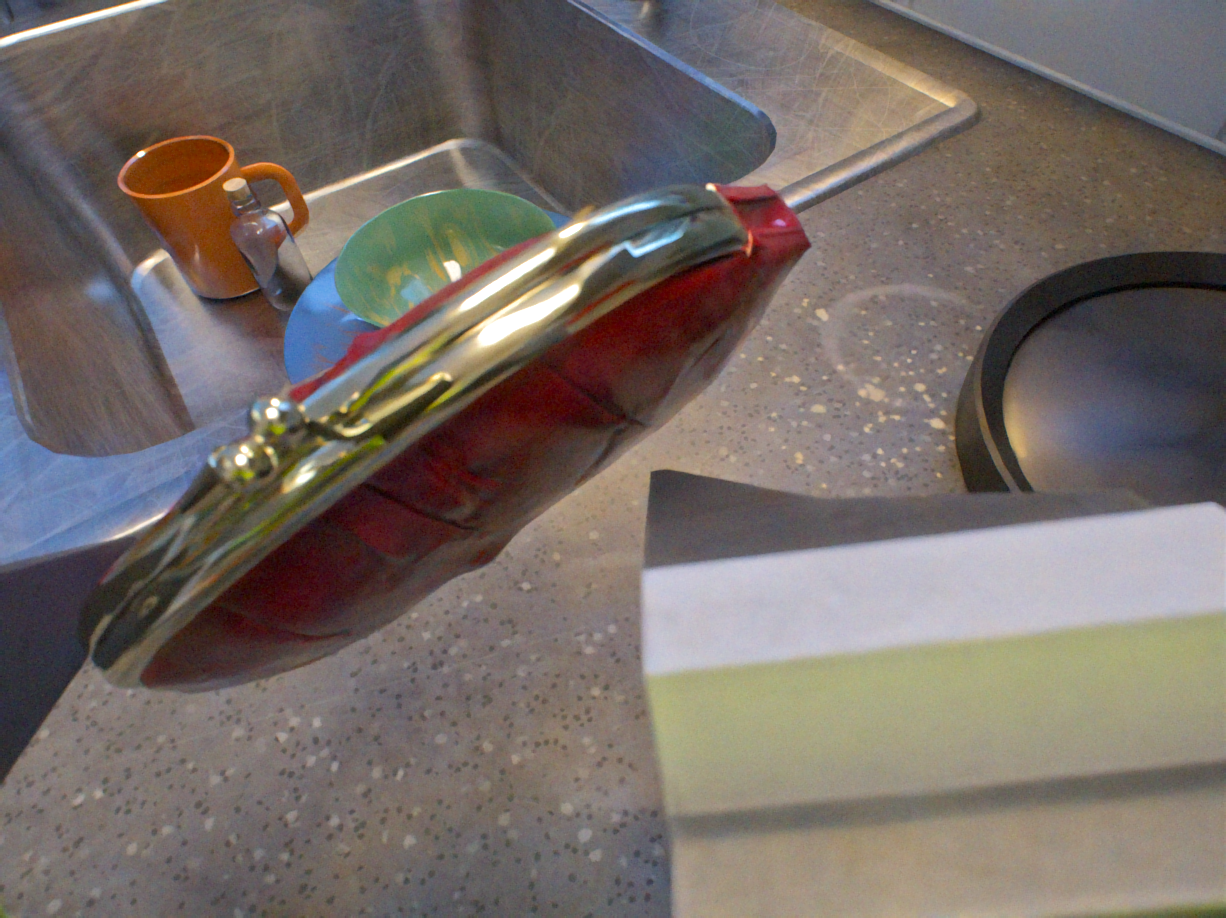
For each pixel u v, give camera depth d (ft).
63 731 0.698
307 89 2.035
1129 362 0.846
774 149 1.231
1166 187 1.130
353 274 1.629
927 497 0.206
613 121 1.706
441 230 1.775
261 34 1.898
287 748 0.679
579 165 1.932
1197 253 0.919
